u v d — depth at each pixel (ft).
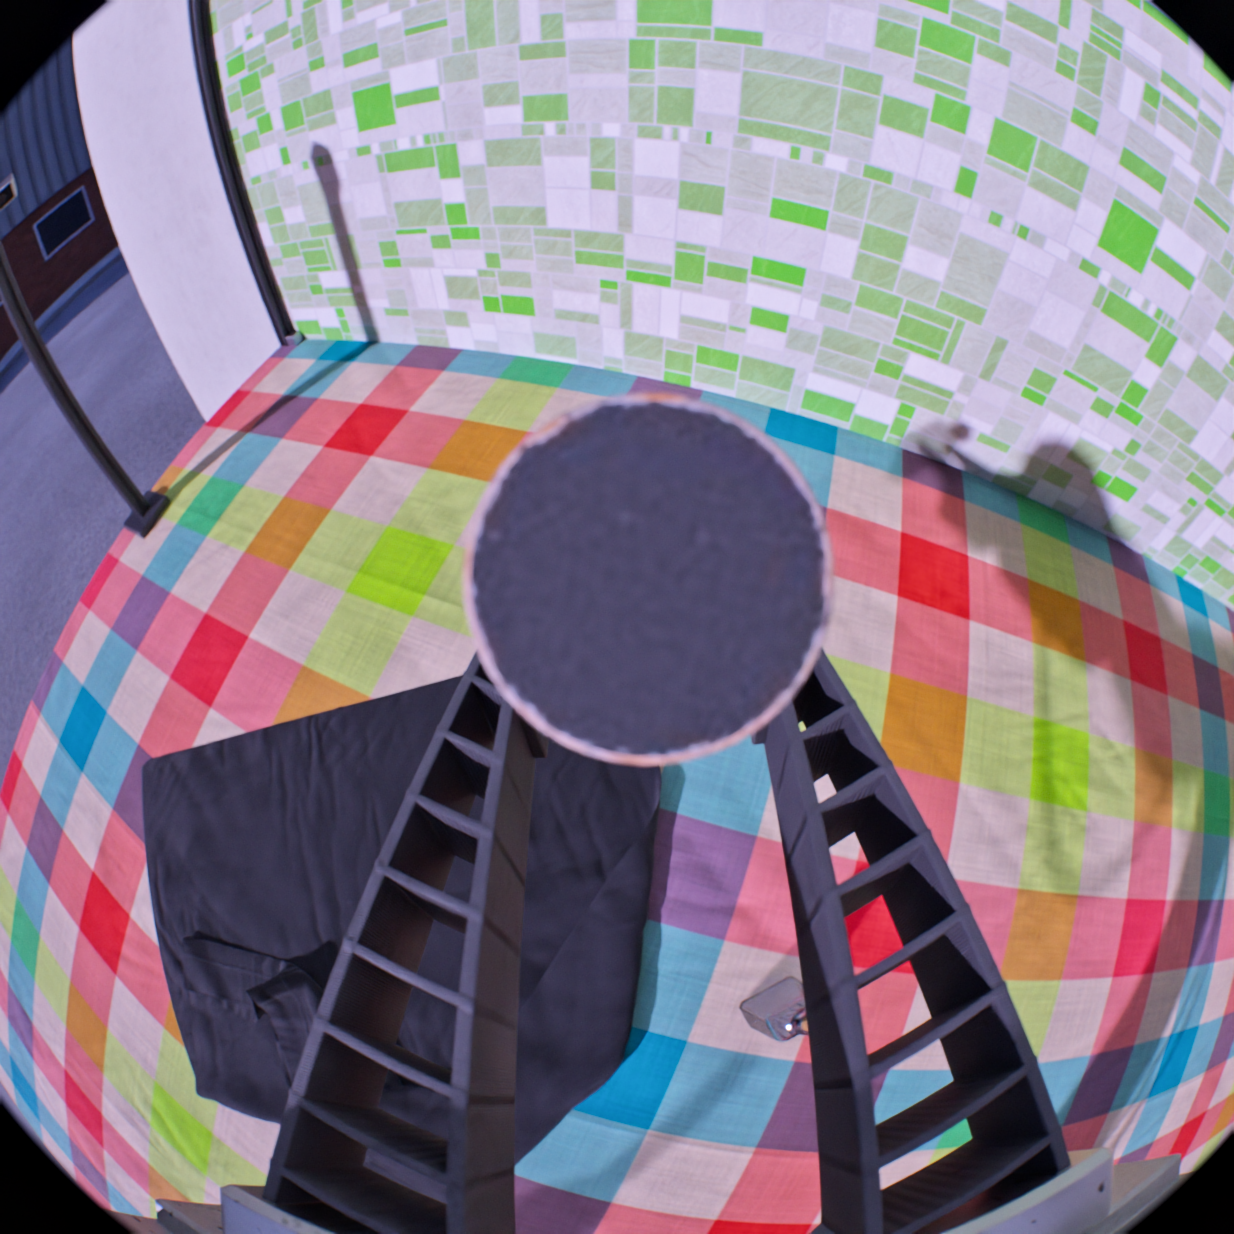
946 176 0.940
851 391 1.667
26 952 0.685
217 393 4.247
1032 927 0.963
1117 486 1.425
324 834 1.109
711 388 1.870
